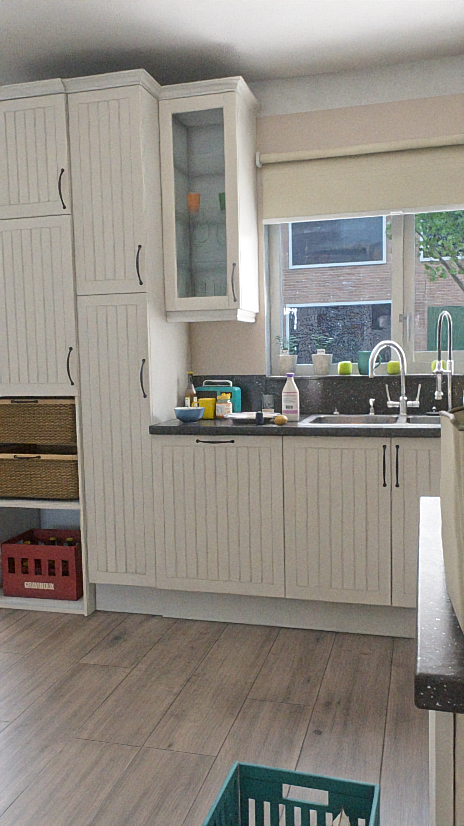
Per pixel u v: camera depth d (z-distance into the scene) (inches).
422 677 27.01
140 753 84.82
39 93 121.83
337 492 114.74
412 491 111.51
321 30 114.32
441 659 28.22
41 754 85.17
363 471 113.28
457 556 29.99
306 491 116.18
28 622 127.19
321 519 115.88
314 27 113.20
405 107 128.49
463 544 29.07
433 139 125.68
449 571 33.40
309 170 133.59
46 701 98.08
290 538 117.61
